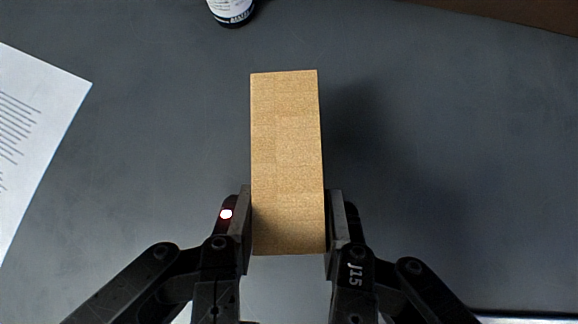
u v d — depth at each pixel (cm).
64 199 24.3
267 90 14.0
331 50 25.0
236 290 8.6
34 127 25.7
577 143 22.3
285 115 13.7
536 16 22.9
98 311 8.2
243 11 24.2
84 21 27.4
